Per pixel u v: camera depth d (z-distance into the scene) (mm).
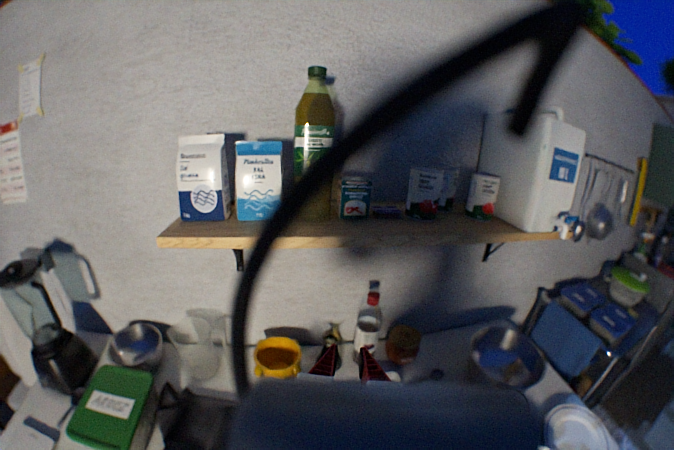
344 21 503
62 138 479
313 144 446
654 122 729
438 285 822
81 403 360
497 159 585
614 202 858
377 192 673
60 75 412
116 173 551
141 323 728
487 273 842
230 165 596
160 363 656
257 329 788
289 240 429
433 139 639
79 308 675
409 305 835
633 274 755
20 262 374
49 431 305
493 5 503
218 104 539
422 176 508
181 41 465
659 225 1099
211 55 492
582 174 757
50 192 522
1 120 388
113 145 523
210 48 485
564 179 464
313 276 740
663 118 730
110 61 441
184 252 660
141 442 381
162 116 525
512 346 695
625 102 661
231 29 476
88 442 284
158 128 533
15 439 211
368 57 543
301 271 728
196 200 461
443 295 843
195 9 439
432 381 674
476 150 665
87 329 712
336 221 510
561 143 430
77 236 587
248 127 570
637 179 844
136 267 654
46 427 309
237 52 500
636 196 826
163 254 653
